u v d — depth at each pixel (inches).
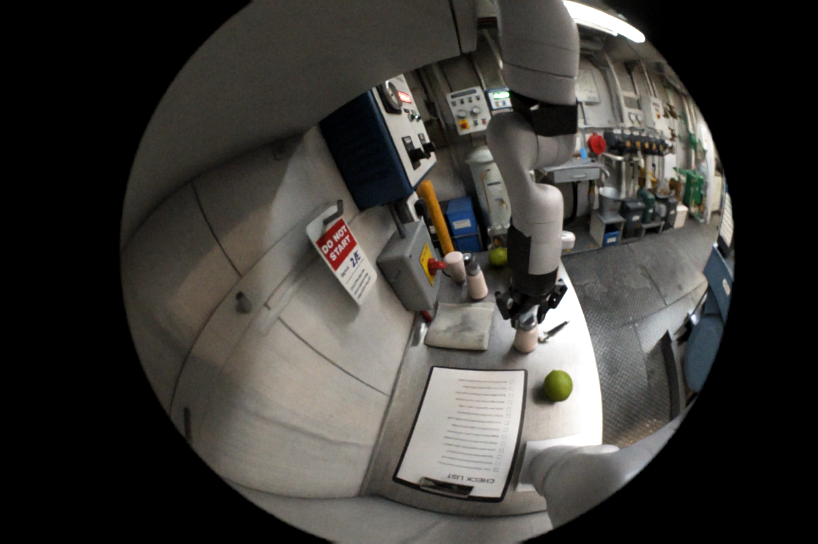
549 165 6.75
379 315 14.54
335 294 10.82
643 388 14.79
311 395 7.07
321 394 7.67
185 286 2.81
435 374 15.47
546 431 7.74
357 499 4.10
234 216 5.38
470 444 9.08
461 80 55.14
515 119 5.62
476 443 9.01
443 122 67.06
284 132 6.77
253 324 5.61
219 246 4.64
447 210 76.46
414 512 3.66
